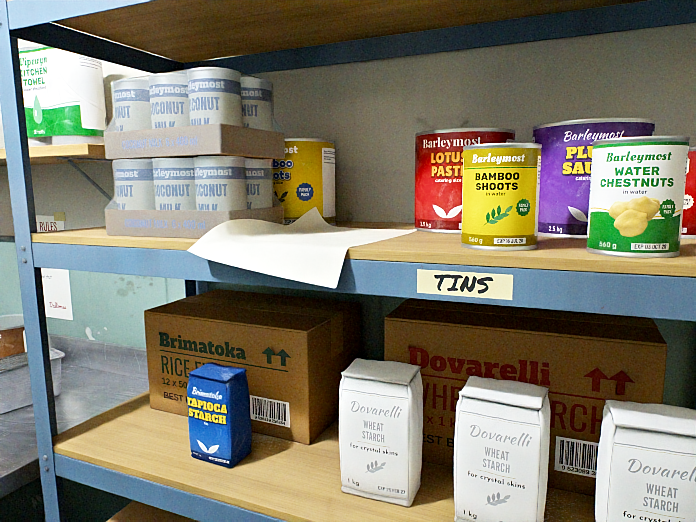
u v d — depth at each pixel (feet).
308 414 2.766
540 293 1.658
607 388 2.221
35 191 4.702
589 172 2.113
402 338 2.561
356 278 1.918
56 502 2.857
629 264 1.548
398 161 3.267
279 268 1.977
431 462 2.596
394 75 3.199
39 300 2.819
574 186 2.149
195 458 2.675
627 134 2.071
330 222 2.979
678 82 2.611
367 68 3.263
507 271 1.691
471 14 2.730
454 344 2.461
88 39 3.006
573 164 2.140
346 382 2.286
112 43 3.162
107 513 4.933
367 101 3.294
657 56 2.631
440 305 2.801
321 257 1.937
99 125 3.751
